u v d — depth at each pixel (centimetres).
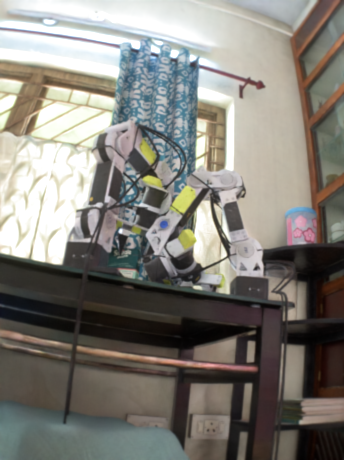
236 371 75.8
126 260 108.8
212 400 137.0
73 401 123.6
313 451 133.4
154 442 57.7
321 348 150.8
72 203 151.2
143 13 203.4
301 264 153.3
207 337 113.5
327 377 141.1
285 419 118.0
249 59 211.4
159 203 106.6
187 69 172.4
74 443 50.4
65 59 176.5
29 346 126.4
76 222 82.0
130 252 109.6
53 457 48.2
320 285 162.5
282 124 197.8
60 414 72.4
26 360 124.2
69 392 55.6
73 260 76.1
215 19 218.9
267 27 231.9
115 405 127.1
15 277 69.8
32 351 119.1
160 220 97.1
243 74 204.4
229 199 98.0
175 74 180.8
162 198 107.2
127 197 140.3
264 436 70.8
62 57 175.3
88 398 125.5
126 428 60.8
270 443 70.5
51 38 178.3
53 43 177.4
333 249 135.7
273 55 220.2
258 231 168.8
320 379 145.2
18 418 51.0
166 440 59.1
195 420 128.7
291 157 190.7
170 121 171.8
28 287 69.9
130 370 126.1
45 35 166.8
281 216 175.3
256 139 188.1
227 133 194.2
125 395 129.5
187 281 99.1
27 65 180.1
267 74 210.6
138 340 130.2
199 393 136.7
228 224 95.0
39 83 176.9
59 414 72.2
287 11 231.4
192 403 134.6
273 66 215.5
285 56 223.7
